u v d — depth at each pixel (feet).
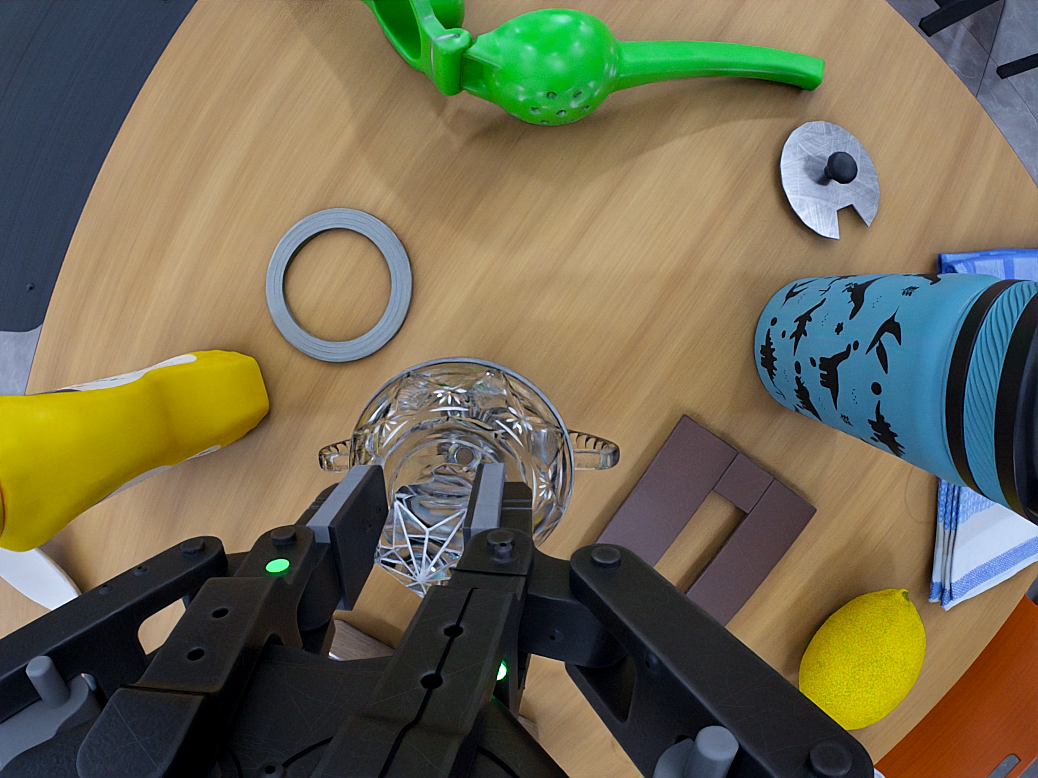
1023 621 1.057
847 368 0.517
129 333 0.891
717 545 0.895
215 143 0.774
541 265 0.791
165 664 0.185
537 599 0.278
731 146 0.698
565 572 0.294
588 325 0.811
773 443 0.830
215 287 0.850
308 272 0.829
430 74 0.638
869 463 0.818
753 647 0.950
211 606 0.224
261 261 0.830
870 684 0.713
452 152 0.752
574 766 1.085
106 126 1.047
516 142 0.737
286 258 0.812
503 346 0.835
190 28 0.705
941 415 0.366
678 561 0.911
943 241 0.677
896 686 0.695
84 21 0.756
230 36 0.709
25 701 0.193
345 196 0.787
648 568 0.263
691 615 0.223
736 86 0.664
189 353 0.832
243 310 0.858
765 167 0.700
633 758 0.229
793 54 0.585
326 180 0.781
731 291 0.768
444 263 0.805
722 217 0.735
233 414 0.766
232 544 0.998
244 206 0.804
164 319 0.876
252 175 0.787
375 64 0.715
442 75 0.611
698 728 0.177
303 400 0.895
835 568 0.884
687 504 0.846
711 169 0.714
